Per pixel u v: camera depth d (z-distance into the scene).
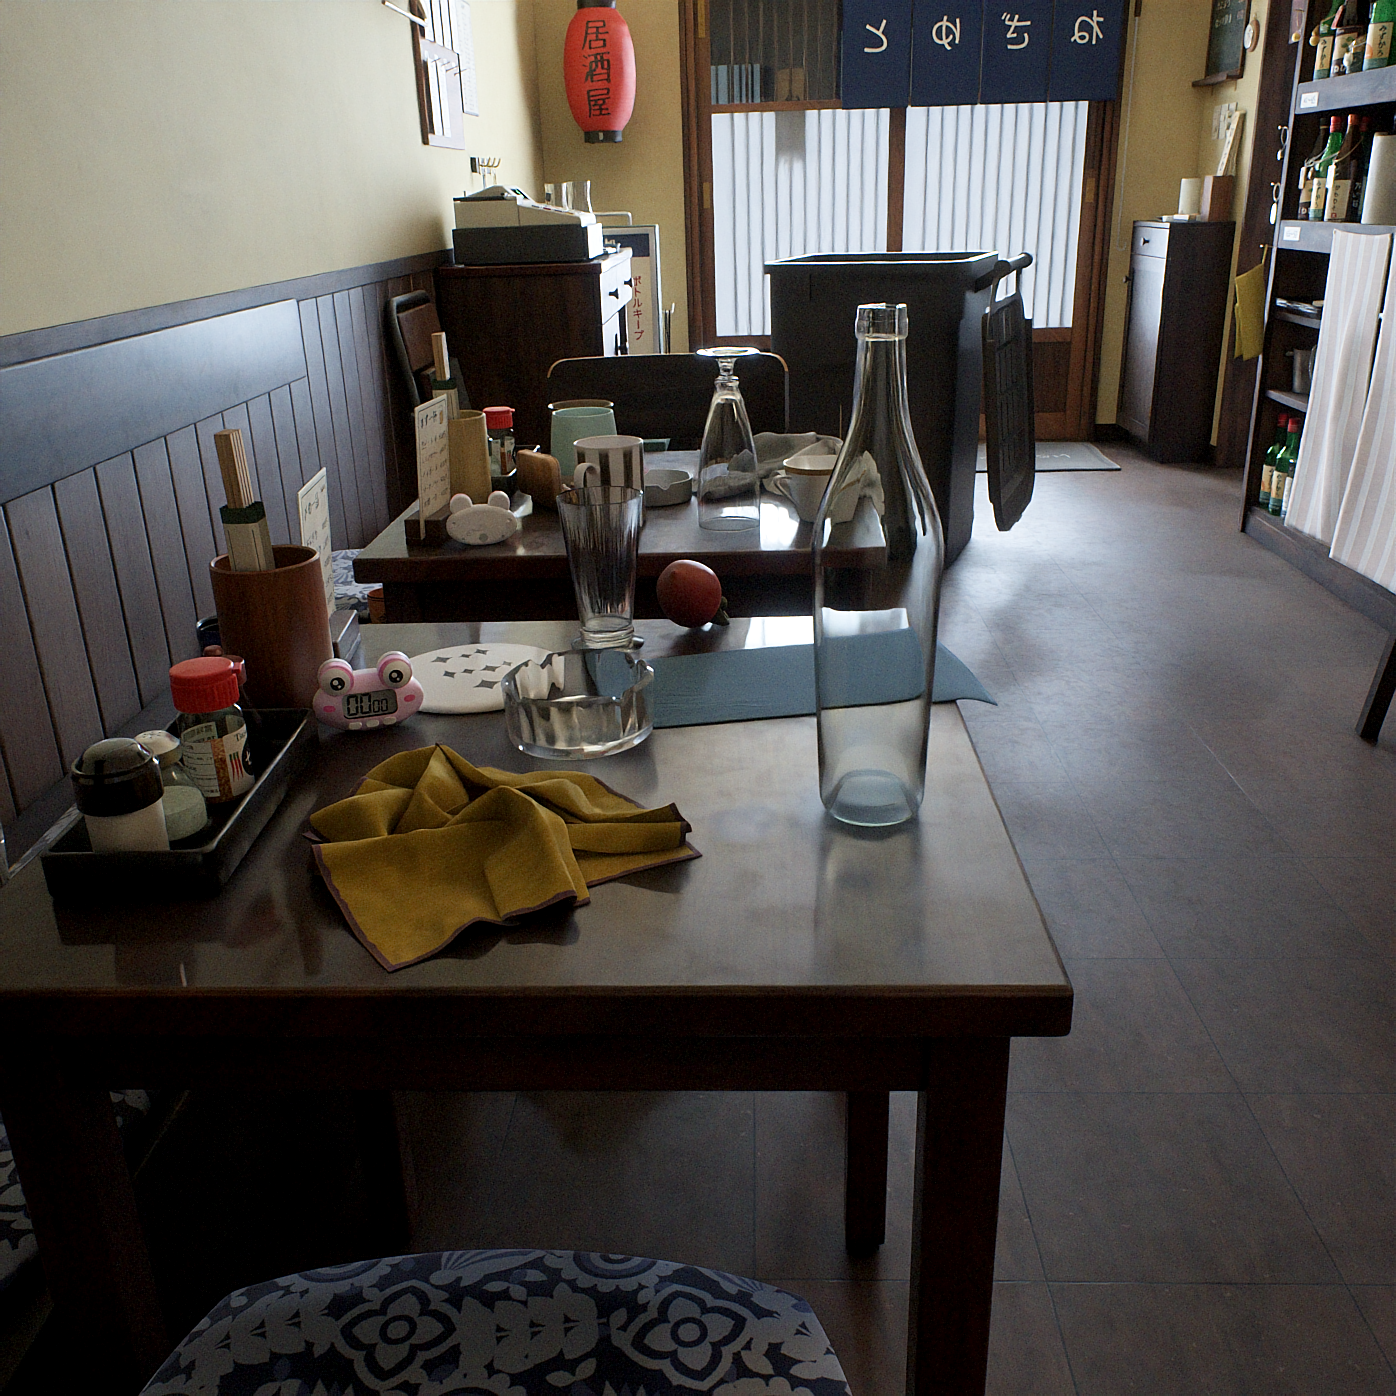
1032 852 2.202
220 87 2.065
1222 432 4.984
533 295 3.445
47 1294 0.817
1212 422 5.074
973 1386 0.757
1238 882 2.088
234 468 0.903
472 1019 0.649
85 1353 0.779
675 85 5.183
